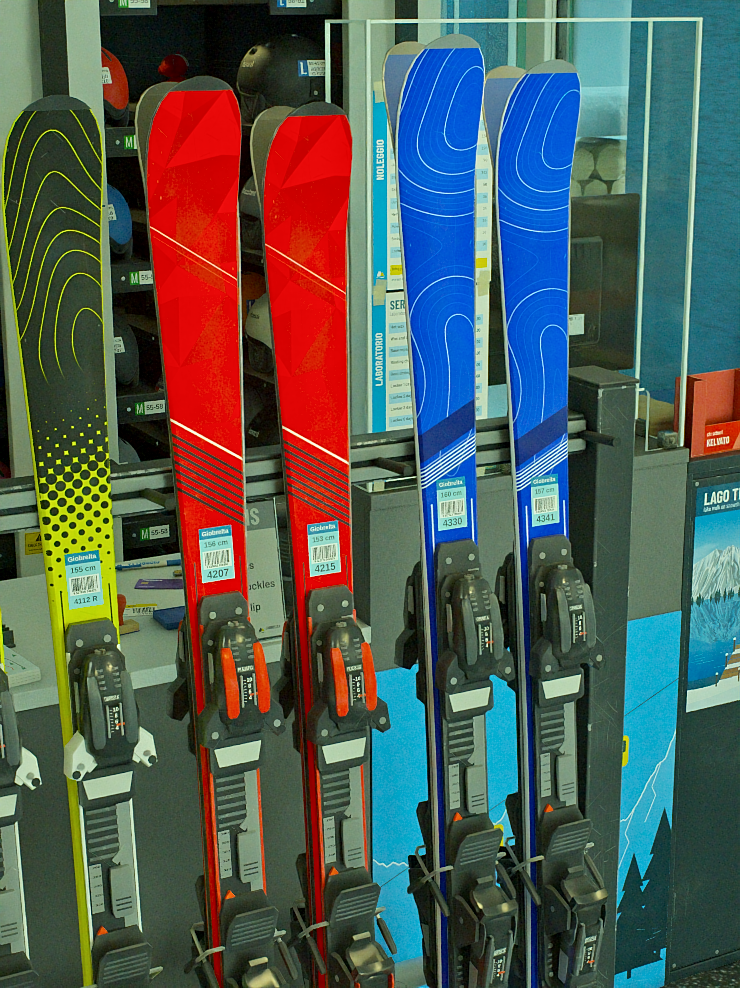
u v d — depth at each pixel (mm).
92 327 1884
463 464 2101
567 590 2127
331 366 2004
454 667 2071
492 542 2838
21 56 3705
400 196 2014
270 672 2692
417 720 2845
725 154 3475
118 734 1884
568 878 2210
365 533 2734
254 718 1946
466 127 2027
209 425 1943
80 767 1881
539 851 2225
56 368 1871
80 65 3770
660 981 3257
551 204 2108
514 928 2139
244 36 4844
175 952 2729
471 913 2129
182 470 1935
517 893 2298
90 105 3802
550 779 2214
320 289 1984
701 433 3025
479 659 2071
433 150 2018
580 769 2330
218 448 1952
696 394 2998
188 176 1881
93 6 3754
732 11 3402
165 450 5003
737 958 3353
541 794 2211
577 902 2172
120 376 4130
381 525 2727
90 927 1962
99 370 1893
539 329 2126
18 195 1816
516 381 2121
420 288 2041
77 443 1892
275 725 1971
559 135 2083
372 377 2667
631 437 2218
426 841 2218
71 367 1879
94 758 1889
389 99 2021
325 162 1941
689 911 3264
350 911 2080
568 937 2201
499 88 2107
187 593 1962
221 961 2037
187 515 1945
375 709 2021
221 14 4959
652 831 3156
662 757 3126
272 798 2749
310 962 2163
